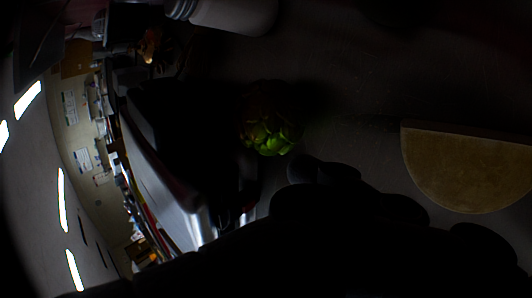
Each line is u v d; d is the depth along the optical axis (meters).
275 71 0.201
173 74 0.312
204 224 0.153
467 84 0.124
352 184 0.088
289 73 0.194
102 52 0.637
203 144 0.190
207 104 0.210
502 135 0.107
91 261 1.514
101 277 1.522
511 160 0.096
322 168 0.101
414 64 0.140
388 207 0.065
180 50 0.282
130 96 0.189
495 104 0.116
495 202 0.109
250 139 0.152
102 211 3.494
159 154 0.163
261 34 0.185
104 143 3.499
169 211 0.170
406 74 0.145
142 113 0.164
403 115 0.156
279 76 0.201
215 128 0.199
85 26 0.680
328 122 0.190
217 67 0.243
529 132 0.103
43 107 1.187
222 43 0.227
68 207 1.610
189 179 0.159
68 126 2.216
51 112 1.591
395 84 0.152
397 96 0.154
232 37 0.216
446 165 0.124
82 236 1.726
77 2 0.193
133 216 2.352
